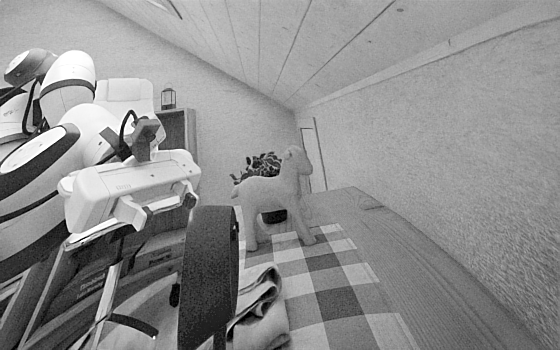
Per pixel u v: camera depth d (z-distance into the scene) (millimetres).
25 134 707
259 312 438
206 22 1258
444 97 506
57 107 651
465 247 523
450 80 486
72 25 2809
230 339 434
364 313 446
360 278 502
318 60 918
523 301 460
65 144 499
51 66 752
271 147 2461
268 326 419
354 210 796
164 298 1751
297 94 1687
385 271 516
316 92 1364
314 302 467
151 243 2016
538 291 433
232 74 2505
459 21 415
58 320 1844
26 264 501
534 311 452
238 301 463
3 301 2151
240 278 498
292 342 424
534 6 322
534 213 392
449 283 502
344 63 819
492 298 493
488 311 474
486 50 402
